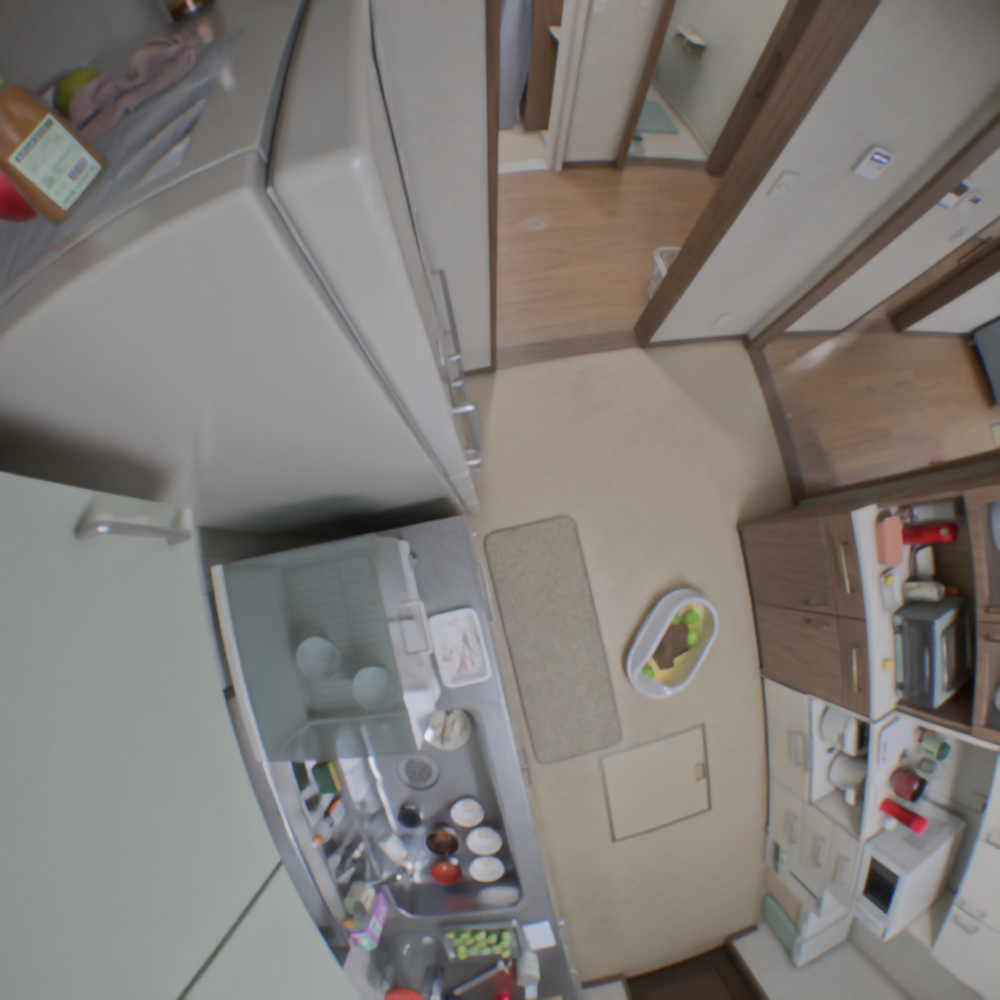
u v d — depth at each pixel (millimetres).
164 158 150
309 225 183
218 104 157
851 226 1049
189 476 508
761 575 1751
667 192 2237
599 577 1928
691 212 2217
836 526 1215
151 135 155
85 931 90
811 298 1499
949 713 775
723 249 1248
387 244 217
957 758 830
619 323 2093
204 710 337
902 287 1476
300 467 610
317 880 821
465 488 1176
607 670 1864
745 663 1871
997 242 1008
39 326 151
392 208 211
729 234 1158
